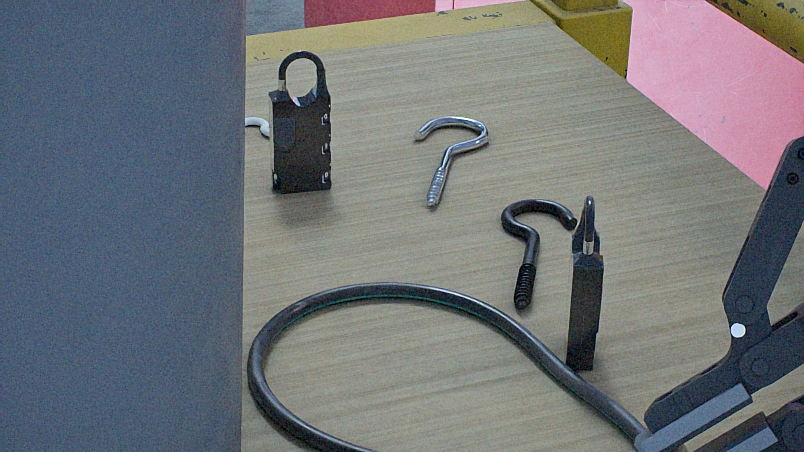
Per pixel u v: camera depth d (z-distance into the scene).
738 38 1.844
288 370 0.621
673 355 0.634
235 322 0.479
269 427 0.587
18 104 0.350
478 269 0.693
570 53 0.915
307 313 0.659
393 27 0.953
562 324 0.653
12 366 0.380
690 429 0.466
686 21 1.805
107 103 0.371
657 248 0.711
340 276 0.686
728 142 1.911
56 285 0.379
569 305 0.612
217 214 0.439
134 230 0.396
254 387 0.601
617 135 0.817
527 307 0.665
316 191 0.757
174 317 0.426
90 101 0.366
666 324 0.654
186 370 0.441
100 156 0.376
